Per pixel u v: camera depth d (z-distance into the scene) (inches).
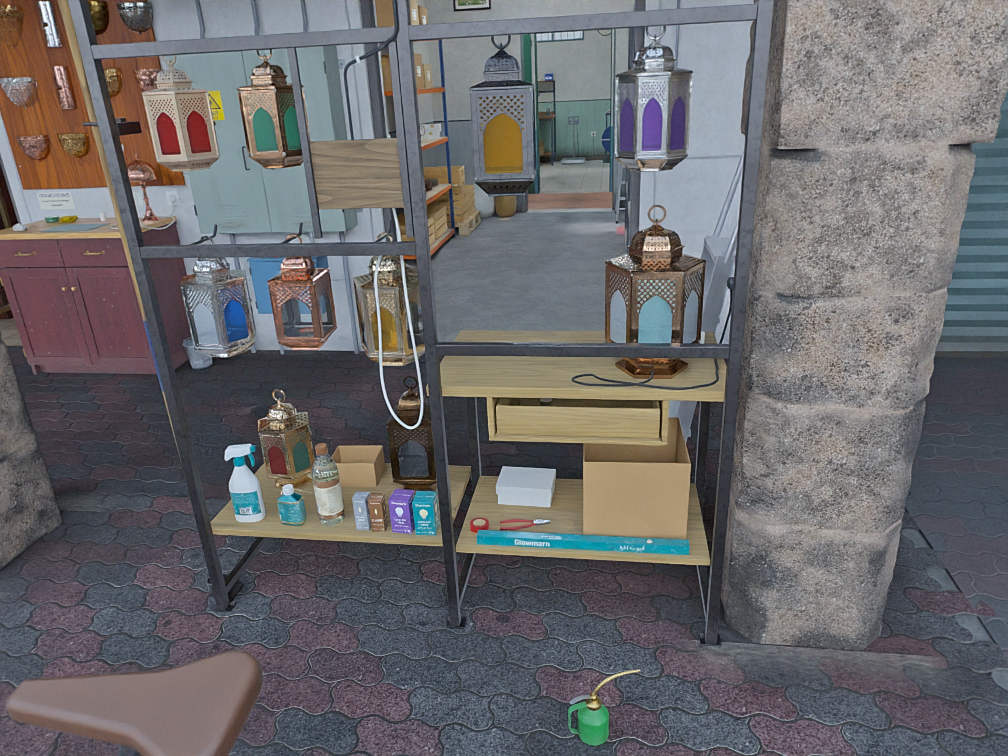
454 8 325.64
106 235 156.28
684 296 71.05
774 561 78.49
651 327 72.34
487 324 195.46
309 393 156.97
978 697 74.24
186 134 72.36
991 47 57.08
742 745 70.18
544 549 82.64
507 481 91.76
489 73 66.75
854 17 57.62
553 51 542.47
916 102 59.25
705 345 69.32
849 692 75.55
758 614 81.10
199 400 155.98
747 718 73.08
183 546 105.57
